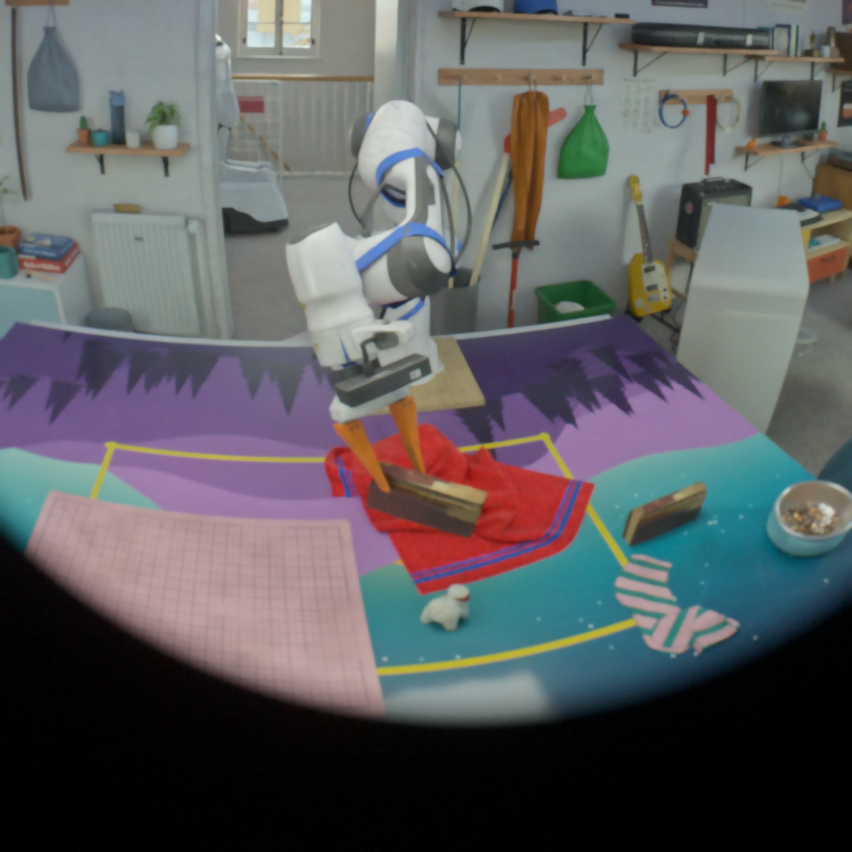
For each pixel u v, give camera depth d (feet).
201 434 3.250
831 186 10.941
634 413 3.848
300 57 20.857
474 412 3.935
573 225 9.699
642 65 9.837
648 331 9.273
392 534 2.573
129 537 2.065
